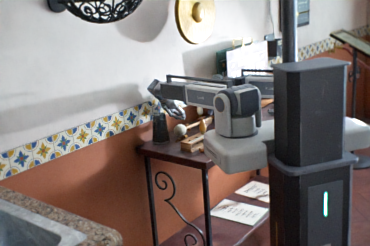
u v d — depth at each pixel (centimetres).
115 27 207.1
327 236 162.1
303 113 149.5
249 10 294.1
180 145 223.1
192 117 260.1
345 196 160.3
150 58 227.4
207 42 262.8
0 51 165.6
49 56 181.9
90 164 205.1
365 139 174.7
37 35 176.6
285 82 149.1
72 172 197.7
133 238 233.3
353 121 181.0
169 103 228.5
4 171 172.0
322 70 147.6
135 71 220.3
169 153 213.6
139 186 232.2
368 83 489.8
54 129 187.8
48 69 182.2
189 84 195.7
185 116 237.7
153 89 220.1
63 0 167.0
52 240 128.1
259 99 175.8
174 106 229.6
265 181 308.5
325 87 149.5
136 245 235.7
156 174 226.2
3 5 164.4
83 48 194.5
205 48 262.0
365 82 491.5
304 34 361.9
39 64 178.8
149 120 231.6
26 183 180.5
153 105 232.6
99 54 201.7
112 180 216.9
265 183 305.5
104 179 212.8
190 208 269.1
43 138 183.7
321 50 390.8
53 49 182.9
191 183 266.9
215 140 171.6
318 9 377.0
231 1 276.9
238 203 280.2
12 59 169.6
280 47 313.7
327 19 394.0
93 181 207.7
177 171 255.2
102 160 210.4
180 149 215.9
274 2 318.3
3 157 171.0
